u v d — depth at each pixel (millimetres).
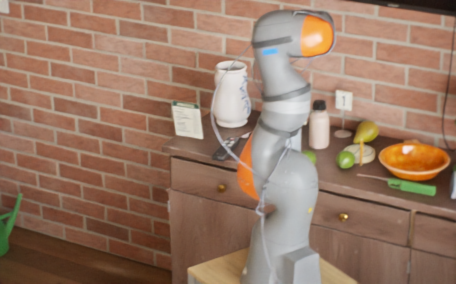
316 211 3862
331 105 4186
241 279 3414
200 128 4083
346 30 4033
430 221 3638
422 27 3873
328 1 4028
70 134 4937
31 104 4996
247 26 4250
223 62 4206
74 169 5004
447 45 3848
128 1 4503
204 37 4372
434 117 3979
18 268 4984
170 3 4395
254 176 3233
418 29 3883
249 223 4035
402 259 3749
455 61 3856
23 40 4879
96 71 4728
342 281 3416
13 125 5104
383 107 4072
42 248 5143
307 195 3212
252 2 4199
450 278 3677
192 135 4118
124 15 4536
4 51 4966
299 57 3156
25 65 4925
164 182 4755
